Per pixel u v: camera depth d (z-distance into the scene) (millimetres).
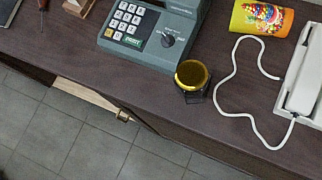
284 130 574
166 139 1509
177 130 818
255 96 603
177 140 1257
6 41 748
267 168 747
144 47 608
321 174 540
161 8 626
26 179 1568
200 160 1451
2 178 1592
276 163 558
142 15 631
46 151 1597
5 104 1726
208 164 1439
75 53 704
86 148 1565
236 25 598
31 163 1591
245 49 637
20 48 734
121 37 624
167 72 622
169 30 611
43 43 728
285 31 584
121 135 1554
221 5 678
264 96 600
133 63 671
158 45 605
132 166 1497
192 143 1044
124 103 682
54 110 1662
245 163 887
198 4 570
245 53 634
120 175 1493
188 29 605
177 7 592
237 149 581
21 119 1679
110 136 1563
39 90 1717
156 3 612
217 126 597
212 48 650
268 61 620
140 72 661
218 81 625
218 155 1055
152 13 629
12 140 1649
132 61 661
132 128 1556
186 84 522
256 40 639
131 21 632
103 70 678
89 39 709
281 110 542
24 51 730
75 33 721
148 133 1534
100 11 728
